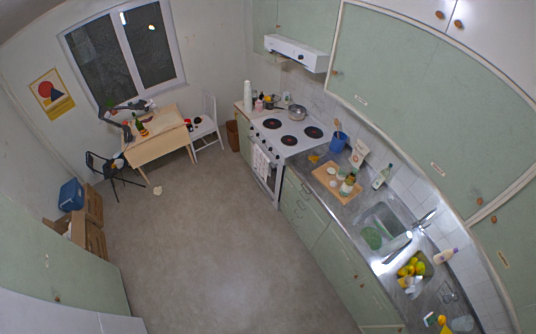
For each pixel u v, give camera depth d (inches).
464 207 24.70
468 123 18.64
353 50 31.22
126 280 75.82
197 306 72.05
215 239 86.10
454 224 37.04
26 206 46.94
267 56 56.58
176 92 91.33
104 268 62.53
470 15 8.52
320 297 73.60
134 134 80.41
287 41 41.15
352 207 52.48
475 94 15.30
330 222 56.43
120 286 68.14
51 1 18.34
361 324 60.53
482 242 22.66
